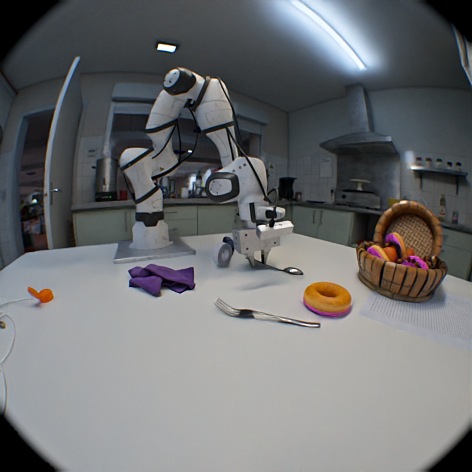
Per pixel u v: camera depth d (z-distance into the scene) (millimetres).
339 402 131
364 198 1556
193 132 4787
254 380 180
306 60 1302
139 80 1437
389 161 1599
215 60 1420
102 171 1237
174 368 187
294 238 1002
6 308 134
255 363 208
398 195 1583
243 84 1966
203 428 110
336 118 2077
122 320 262
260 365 205
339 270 537
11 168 742
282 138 2818
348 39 787
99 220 1176
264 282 461
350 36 737
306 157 2647
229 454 82
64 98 577
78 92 836
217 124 468
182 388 159
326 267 566
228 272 519
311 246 836
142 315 289
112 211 1228
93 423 71
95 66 962
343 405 125
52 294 256
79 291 316
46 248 2524
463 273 689
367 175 1882
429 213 356
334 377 170
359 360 189
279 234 437
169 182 1800
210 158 8608
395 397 107
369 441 66
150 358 196
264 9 646
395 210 461
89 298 301
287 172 3004
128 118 3199
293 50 1173
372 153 1722
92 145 1376
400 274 307
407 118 1250
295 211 2257
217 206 1761
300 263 605
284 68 1525
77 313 242
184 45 1097
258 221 510
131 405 116
